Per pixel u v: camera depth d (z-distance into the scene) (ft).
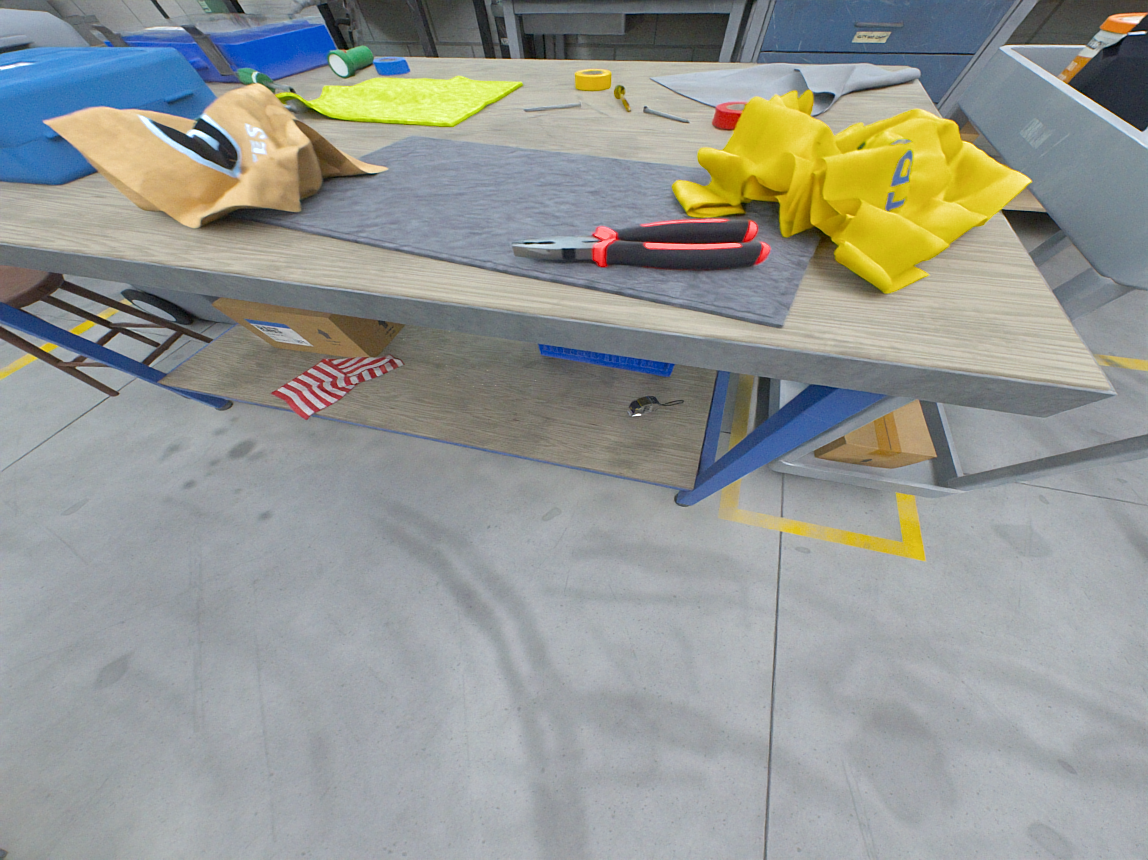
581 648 2.517
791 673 2.403
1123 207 0.963
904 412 2.642
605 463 2.642
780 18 3.788
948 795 2.056
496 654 2.509
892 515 3.010
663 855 1.952
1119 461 1.738
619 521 3.040
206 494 3.287
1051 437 3.407
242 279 0.945
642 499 3.150
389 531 3.041
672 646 2.510
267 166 0.953
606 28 4.320
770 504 3.093
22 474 3.463
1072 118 1.184
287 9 5.962
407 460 3.442
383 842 2.006
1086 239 1.029
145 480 3.389
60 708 2.395
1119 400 3.636
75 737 2.306
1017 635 2.495
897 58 3.868
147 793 2.146
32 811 2.114
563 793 2.101
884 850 1.942
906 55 3.833
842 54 3.930
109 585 2.845
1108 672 2.363
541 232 0.986
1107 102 1.293
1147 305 4.468
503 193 1.135
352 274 0.915
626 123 1.535
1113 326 4.265
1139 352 4.012
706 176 1.165
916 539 2.890
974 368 0.676
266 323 2.999
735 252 0.800
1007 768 2.113
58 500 3.291
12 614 2.740
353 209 1.095
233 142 1.107
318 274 0.919
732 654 2.474
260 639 2.600
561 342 0.885
